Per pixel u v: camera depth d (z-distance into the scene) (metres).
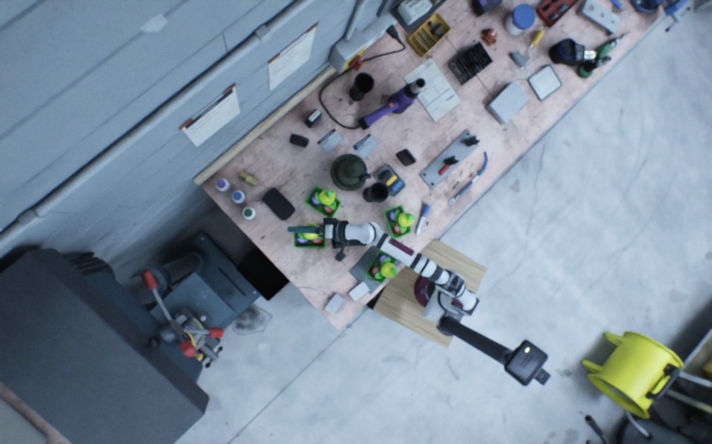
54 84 0.436
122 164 0.765
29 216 0.624
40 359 0.709
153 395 0.749
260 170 1.411
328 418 2.378
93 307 0.736
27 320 0.705
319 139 1.454
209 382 2.236
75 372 0.721
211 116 0.911
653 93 2.857
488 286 2.592
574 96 1.677
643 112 2.839
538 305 2.670
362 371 2.420
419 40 1.515
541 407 2.680
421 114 1.535
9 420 1.248
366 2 0.982
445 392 2.534
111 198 0.877
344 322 1.477
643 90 2.838
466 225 2.557
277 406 2.315
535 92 1.631
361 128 1.486
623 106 2.804
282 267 1.429
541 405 2.680
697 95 2.940
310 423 2.356
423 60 1.535
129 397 0.740
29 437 1.260
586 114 2.740
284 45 0.881
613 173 2.789
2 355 0.697
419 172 1.534
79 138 0.568
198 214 2.065
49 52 0.393
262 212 1.413
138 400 0.743
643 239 2.846
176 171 1.084
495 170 1.602
